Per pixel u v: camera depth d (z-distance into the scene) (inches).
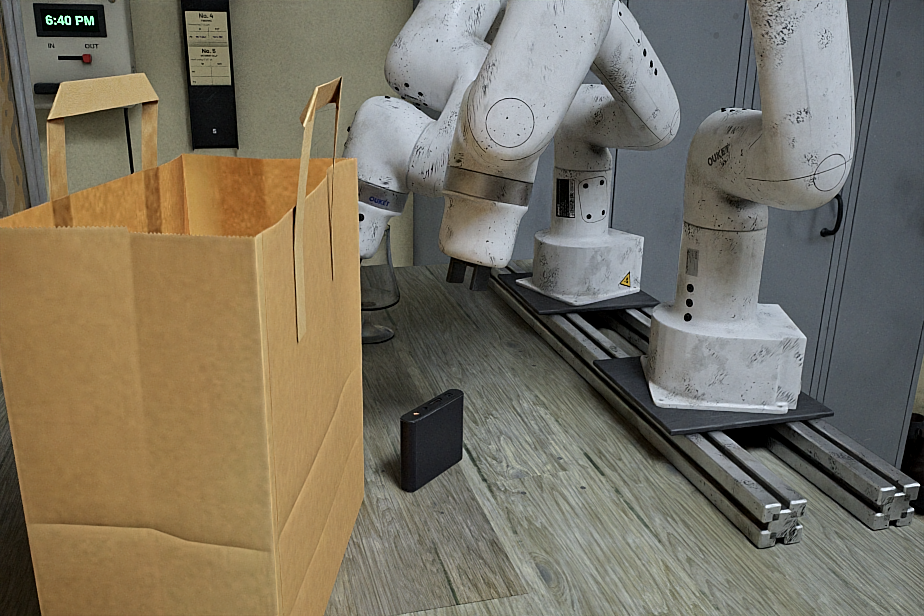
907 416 83.51
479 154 25.85
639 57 36.81
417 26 33.49
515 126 25.22
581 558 26.09
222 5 69.15
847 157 27.00
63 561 18.55
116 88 20.75
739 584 24.98
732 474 28.02
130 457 17.77
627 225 68.28
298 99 74.20
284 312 17.94
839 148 26.60
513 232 28.19
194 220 26.69
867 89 70.66
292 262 18.60
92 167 71.24
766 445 33.14
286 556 19.05
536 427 34.64
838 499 29.27
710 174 30.73
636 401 33.08
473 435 33.87
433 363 41.08
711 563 25.94
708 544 26.90
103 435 17.62
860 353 79.31
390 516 28.12
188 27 68.46
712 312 32.08
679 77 65.57
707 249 31.53
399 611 23.55
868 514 27.89
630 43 36.05
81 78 64.34
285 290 17.97
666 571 25.52
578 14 24.75
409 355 42.04
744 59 66.65
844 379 79.75
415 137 32.09
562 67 25.01
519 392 37.95
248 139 74.06
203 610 18.74
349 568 25.38
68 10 62.59
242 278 16.18
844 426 81.58
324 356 22.36
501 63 25.02
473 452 32.51
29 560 25.52
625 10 35.67
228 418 17.16
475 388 38.30
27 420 17.50
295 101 74.18
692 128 67.23
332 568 24.21
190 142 72.80
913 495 27.70
